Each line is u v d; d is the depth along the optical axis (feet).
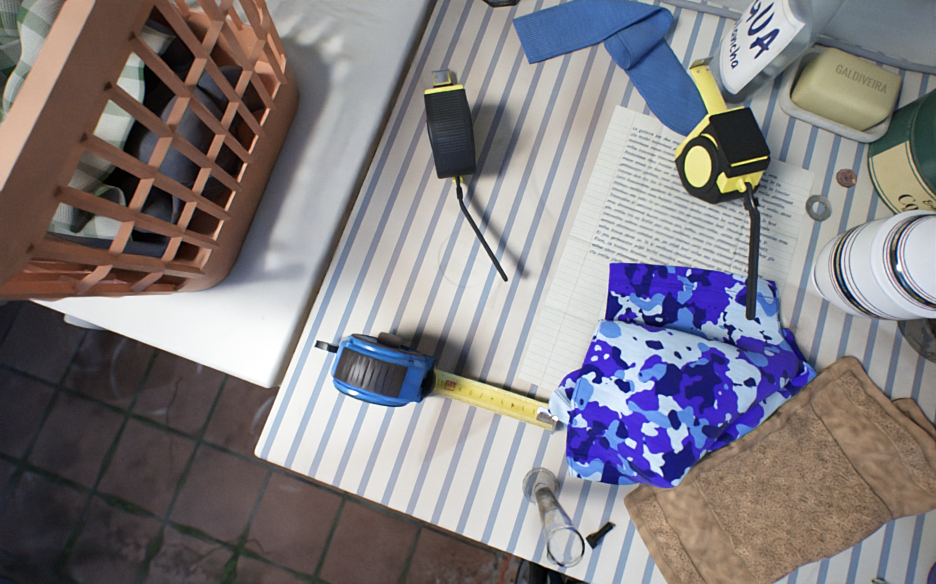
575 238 1.159
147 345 4.006
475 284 1.145
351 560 3.704
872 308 0.961
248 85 1.256
